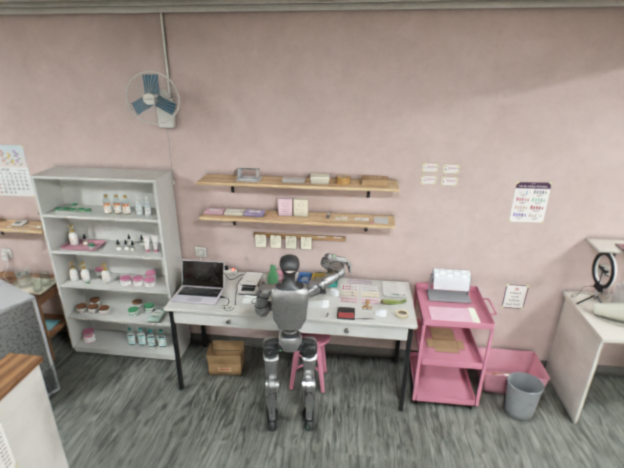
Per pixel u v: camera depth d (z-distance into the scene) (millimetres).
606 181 2901
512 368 3500
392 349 3639
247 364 3596
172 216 3331
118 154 3272
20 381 1748
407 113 2894
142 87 2801
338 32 2758
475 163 2964
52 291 3539
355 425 3005
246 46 2860
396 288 3234
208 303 3045
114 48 2973
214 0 2732
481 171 2979
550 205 3009
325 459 2753
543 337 3414
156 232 3478
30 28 2993
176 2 2764
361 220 3078
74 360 3643
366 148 3018
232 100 3008
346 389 3328
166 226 3235
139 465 2712
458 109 2844
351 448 2829
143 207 3396
